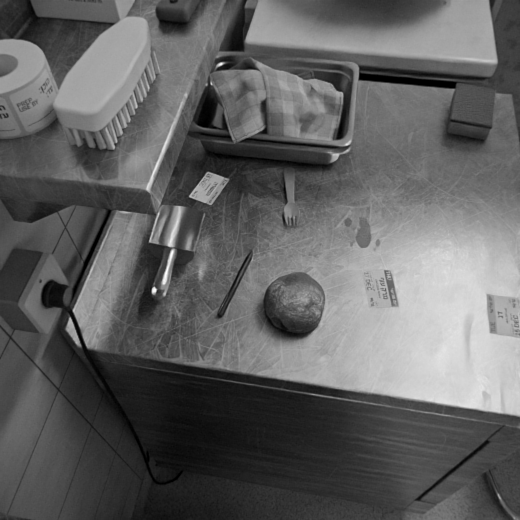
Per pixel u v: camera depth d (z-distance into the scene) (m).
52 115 0.527
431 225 0.956
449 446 0.903
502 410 0.756
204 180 1.029
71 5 0.622
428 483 1.122
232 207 0.987
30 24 0.635
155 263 0.915
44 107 0.513
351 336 0.828
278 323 0.828
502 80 1.962
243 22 2.006
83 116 0.465
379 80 1.415
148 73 0.553
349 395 0.791
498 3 1.776
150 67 0.556
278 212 0.979
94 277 0.848
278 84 0.988
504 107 1.143
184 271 0.904
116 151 0.504
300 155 1.021
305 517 1.493
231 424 1.016
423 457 0.979
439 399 0.767
